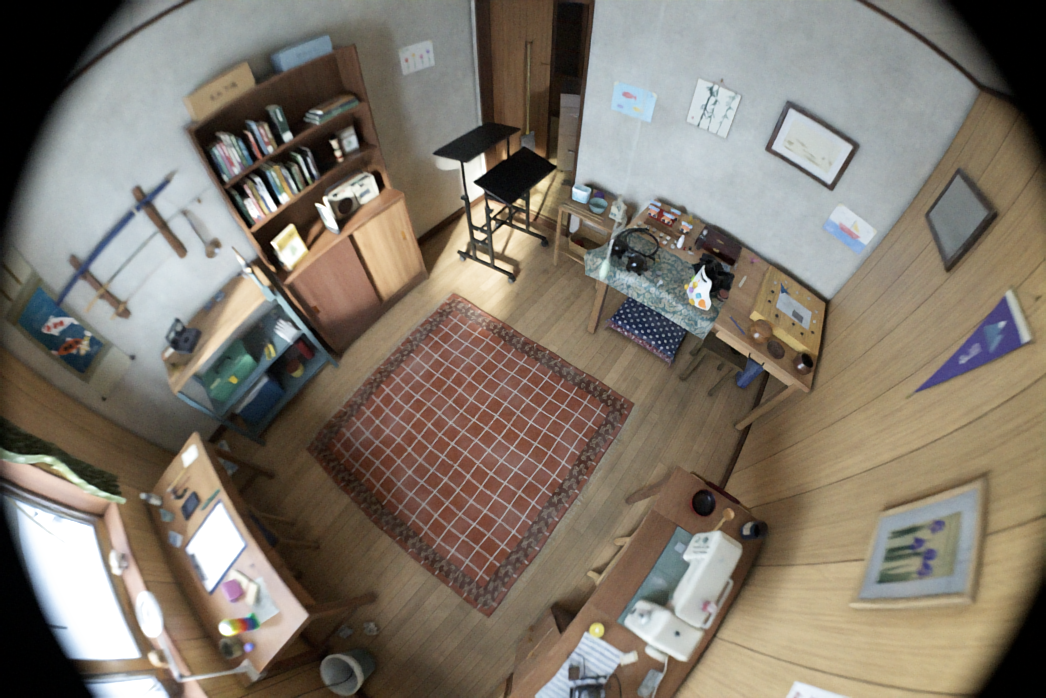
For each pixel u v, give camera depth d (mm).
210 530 1037
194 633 733
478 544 1795
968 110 438
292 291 1702
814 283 1774
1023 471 199
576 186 2259
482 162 2901
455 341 2432
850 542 668
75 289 676
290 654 1159
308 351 2135
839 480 894
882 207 1146
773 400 1753
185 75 688
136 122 614
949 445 461
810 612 633
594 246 2685
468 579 1695
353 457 2000
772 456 1536
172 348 1261
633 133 1887
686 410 2226
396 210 2068
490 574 1715
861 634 418
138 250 934
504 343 2434
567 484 1979
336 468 1957
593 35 1475
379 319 2523
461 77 2075
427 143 2287
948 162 658
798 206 1529
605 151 2118
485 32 1835
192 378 1573
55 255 502
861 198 1212
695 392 2292
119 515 760
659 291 1738
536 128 3181
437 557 1745
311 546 1631
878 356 989
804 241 1646
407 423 2129
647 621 831
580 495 1954
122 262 899
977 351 440
